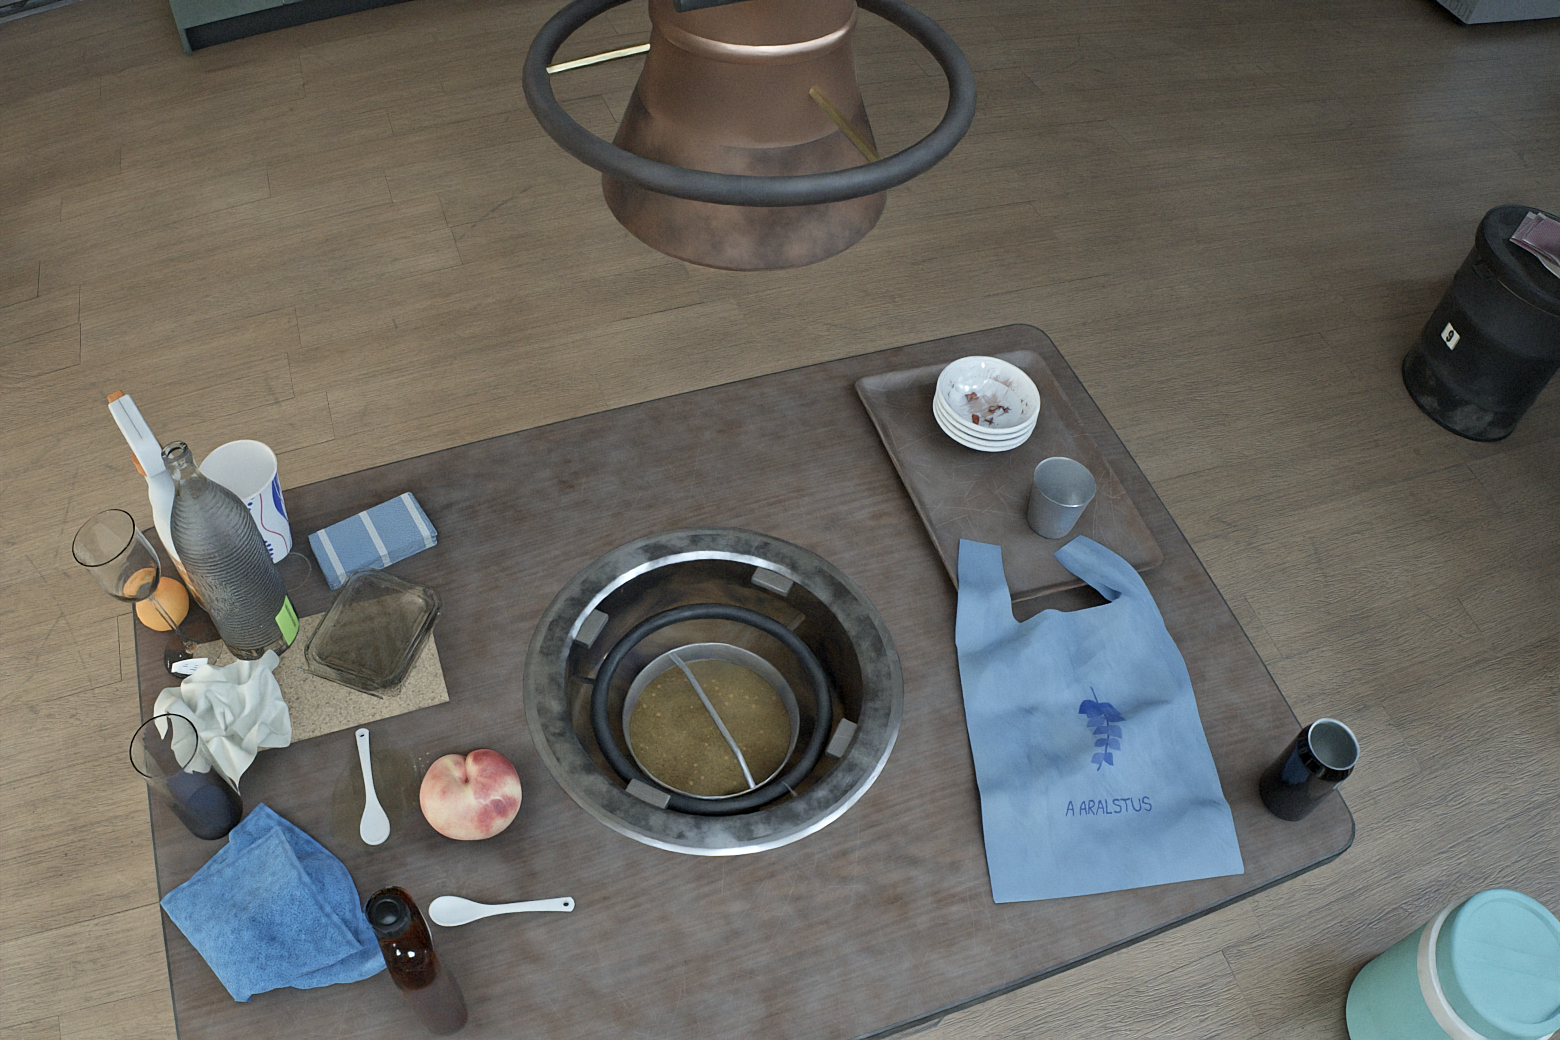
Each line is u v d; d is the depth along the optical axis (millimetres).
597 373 2472
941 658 1250
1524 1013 1392
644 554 1323
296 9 3276
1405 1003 1532
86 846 1917
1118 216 2771
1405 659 2077
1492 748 1969
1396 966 1578
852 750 1191
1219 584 2172
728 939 1092
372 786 1171
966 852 1133
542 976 1076
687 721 1341
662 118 640
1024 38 3238
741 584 1358
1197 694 1221
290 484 2328
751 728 1335
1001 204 2784
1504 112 3158
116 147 3008
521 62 3149
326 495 1379
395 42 3236
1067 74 3132
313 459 2361
